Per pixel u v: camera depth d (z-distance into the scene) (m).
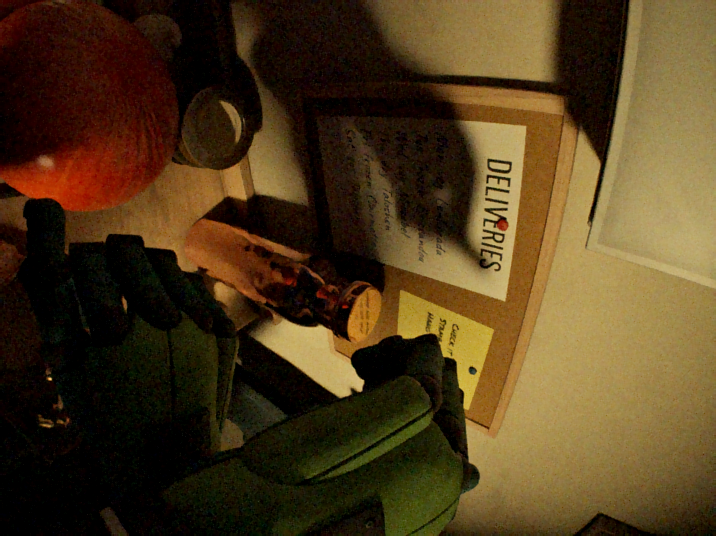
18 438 0.984
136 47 0.222
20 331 0.301
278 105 0.361
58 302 0.117
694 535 0.255
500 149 0.229
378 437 0.100
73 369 0.120
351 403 0.106
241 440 1.000
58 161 0.183
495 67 0.216
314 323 0.343
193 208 0.441
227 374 0.171
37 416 0.328
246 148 0.365
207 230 0.427
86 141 0.190
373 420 0.102
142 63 0.225
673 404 0.231
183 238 0.442
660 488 0.266
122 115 0.208
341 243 0.379
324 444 0.095
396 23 0.242
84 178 0.202
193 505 0.079
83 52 0.180
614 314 0.239
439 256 0.306
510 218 0.248
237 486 0.084
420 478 0.103
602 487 0.316
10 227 0.272
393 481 0.099
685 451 0.236
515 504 0.427
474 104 0.226
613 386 0.263
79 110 0.181
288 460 0.091
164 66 0.258
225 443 0.991
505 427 0.372
